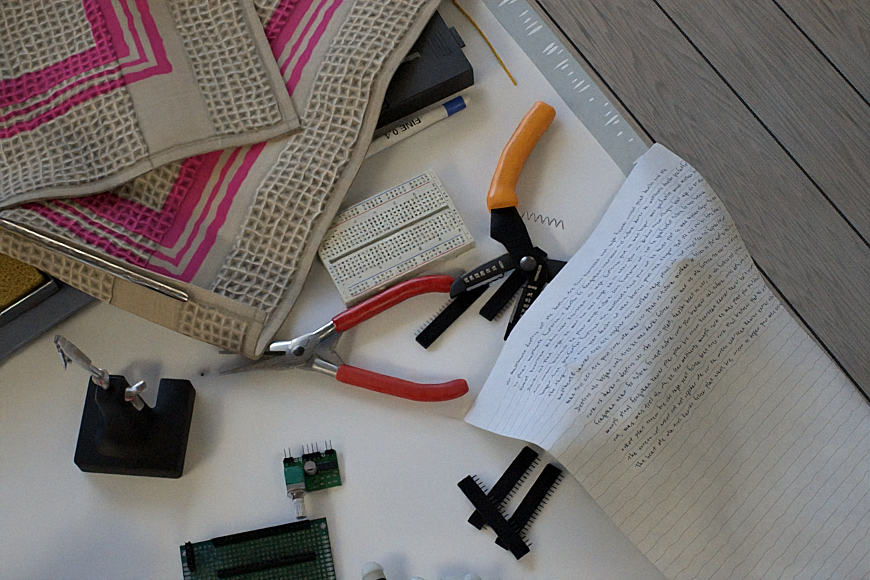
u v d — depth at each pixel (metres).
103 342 0.888
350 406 0.863
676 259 0.845
